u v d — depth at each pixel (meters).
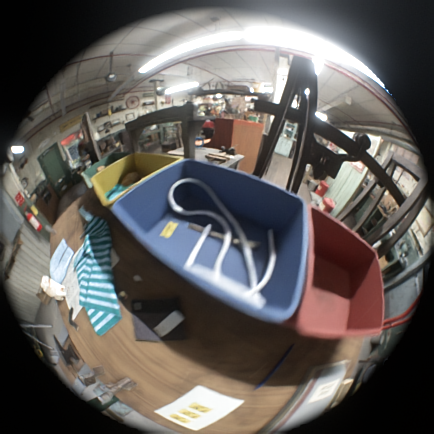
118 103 2.189
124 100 2.298
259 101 0.424
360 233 1.471
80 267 0.211
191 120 0.346
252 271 0.251
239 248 0.301
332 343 0.098
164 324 0.162
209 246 0.302
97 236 0.274
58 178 1.648
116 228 0.325
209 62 1.266
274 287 0.172
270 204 0.292
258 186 0.280
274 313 0.098
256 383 0.082
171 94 3.885
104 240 0.273
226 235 0.303
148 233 0.316
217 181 0.336
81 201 0.429
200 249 0.295
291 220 0.263
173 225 0.337
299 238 0.180
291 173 0.808
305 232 0.171
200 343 0.160
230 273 0.259
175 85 3.241
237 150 1.212
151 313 0.180
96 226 0.307
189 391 0.069
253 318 0.196
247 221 0.360
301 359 0.102
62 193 2.071
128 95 2.237
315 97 0.154
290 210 0.268
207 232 0.309
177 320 0.171
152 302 0.195
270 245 0.289
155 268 0.260
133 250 0.283
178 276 0.253
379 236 0.233
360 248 0.171
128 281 0.228
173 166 0.307
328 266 0.256
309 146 0.329
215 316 0.201
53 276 0.133
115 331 0.138
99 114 1.784
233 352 0.146
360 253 0.175
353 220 1.750
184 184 0.382
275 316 0.095
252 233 0.332
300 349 0.123
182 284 0.242
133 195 0.236
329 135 0.332
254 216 0.344
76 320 0.104
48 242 0.544
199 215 0.367
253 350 0.146
